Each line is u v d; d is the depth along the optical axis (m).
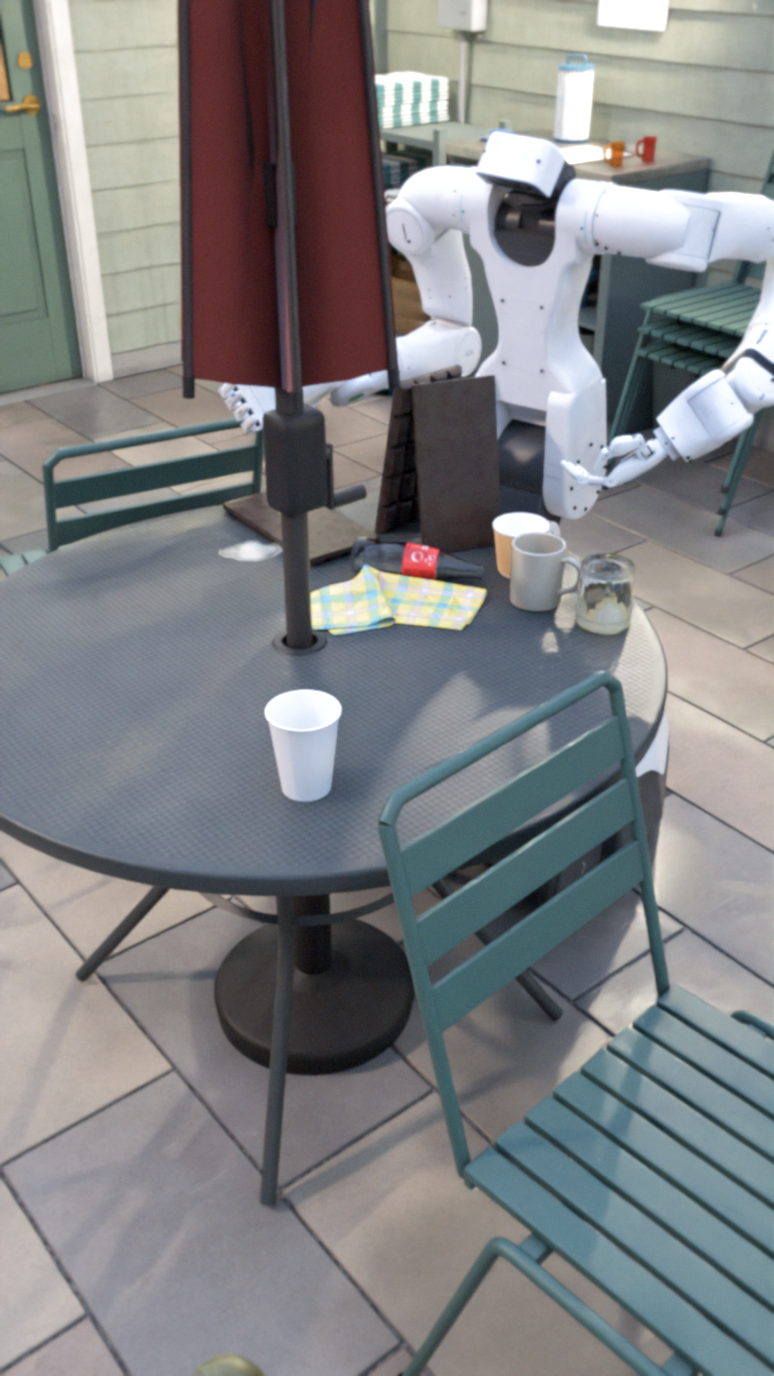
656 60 4.337
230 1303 1.777
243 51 1.455
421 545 2.035
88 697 1.753
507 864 1.429
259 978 2.209
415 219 2.136
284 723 1.562
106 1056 2.151
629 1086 1.518
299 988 2.175
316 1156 1.980
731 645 3.324
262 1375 0.849
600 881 1.546
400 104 4.941
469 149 4.481
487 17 4.854
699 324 3.750
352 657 1.844
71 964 2.336
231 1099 2.074
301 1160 1.974
